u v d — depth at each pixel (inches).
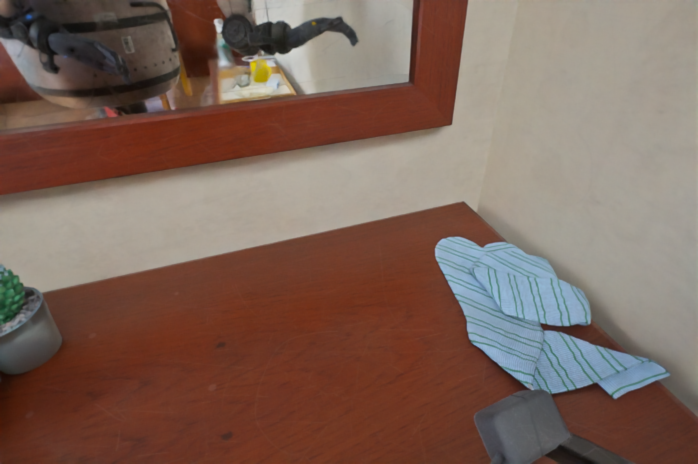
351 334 15.95
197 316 16.83
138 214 18.09
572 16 16.02
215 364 14.86
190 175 17.89
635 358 13.98
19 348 13.89
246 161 18.44
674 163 13.46
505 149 21.79
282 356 15.12
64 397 13.81
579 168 17.28
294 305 17.29
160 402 13.62
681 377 14.85
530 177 20.36
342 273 18.97
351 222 22.76
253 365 14.81
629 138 14.80
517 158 21.01
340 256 20.02
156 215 18.42
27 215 16.45
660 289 14.90
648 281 15.30
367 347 15.42
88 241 18.00
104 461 12.05
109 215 17.65
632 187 15.10
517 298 16.77
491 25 18.83
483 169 23.99
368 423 12.94
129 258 19.19
